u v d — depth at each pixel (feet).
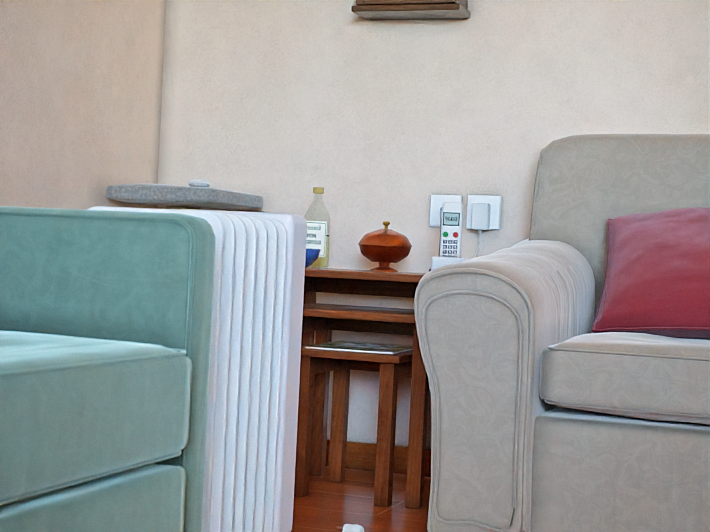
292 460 7.257
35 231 5.852
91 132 10.783
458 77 10.961
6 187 9.704
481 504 7.702
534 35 10.749
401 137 11.123
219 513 6.377
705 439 7.394
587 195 9.792
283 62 11.491
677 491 7.440
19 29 9.761
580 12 10.624
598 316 8.597
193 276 5.633
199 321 5.660
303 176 11.419
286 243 6.990
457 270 7.764
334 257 11.316
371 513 9.298
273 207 11.511
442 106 11.005
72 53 10.456
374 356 9.520
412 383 9.548
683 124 10.344
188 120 11.796
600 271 9.639
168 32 11.871
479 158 10.894
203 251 5.662
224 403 6.372
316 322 10.521
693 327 8.370
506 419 7.656
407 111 11.107
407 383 11.086
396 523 8.991
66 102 10.409
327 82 11.352
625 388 7.441
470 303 7.735
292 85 11.461
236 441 6.509
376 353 9.563
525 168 10.764
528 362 7.618
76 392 4.616
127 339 5.687
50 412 4.465
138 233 5.682
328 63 11.350
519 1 10.793
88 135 10.742
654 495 7.482
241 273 6.491
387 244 10.222
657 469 7.478
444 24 11.005
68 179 10.491
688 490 7.419
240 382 6.631
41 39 10.038
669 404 7.360
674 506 7.444
